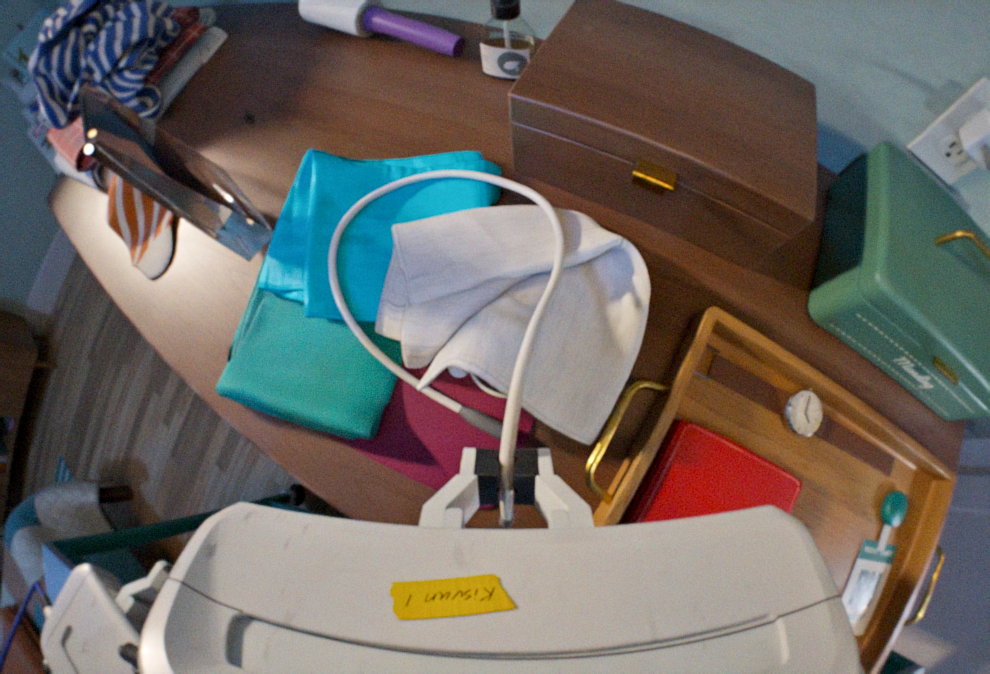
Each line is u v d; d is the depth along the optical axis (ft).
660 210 0.857
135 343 3.896
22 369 3.070
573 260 0.749
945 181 0.731
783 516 0.327
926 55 0.505
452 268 0.767
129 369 3.807
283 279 0.856
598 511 0.750
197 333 0.907
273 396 0.786
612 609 0.260
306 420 0.776
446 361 0.636
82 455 3.499
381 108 1.065
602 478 0.793
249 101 1.127
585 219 0.823
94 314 4.052
